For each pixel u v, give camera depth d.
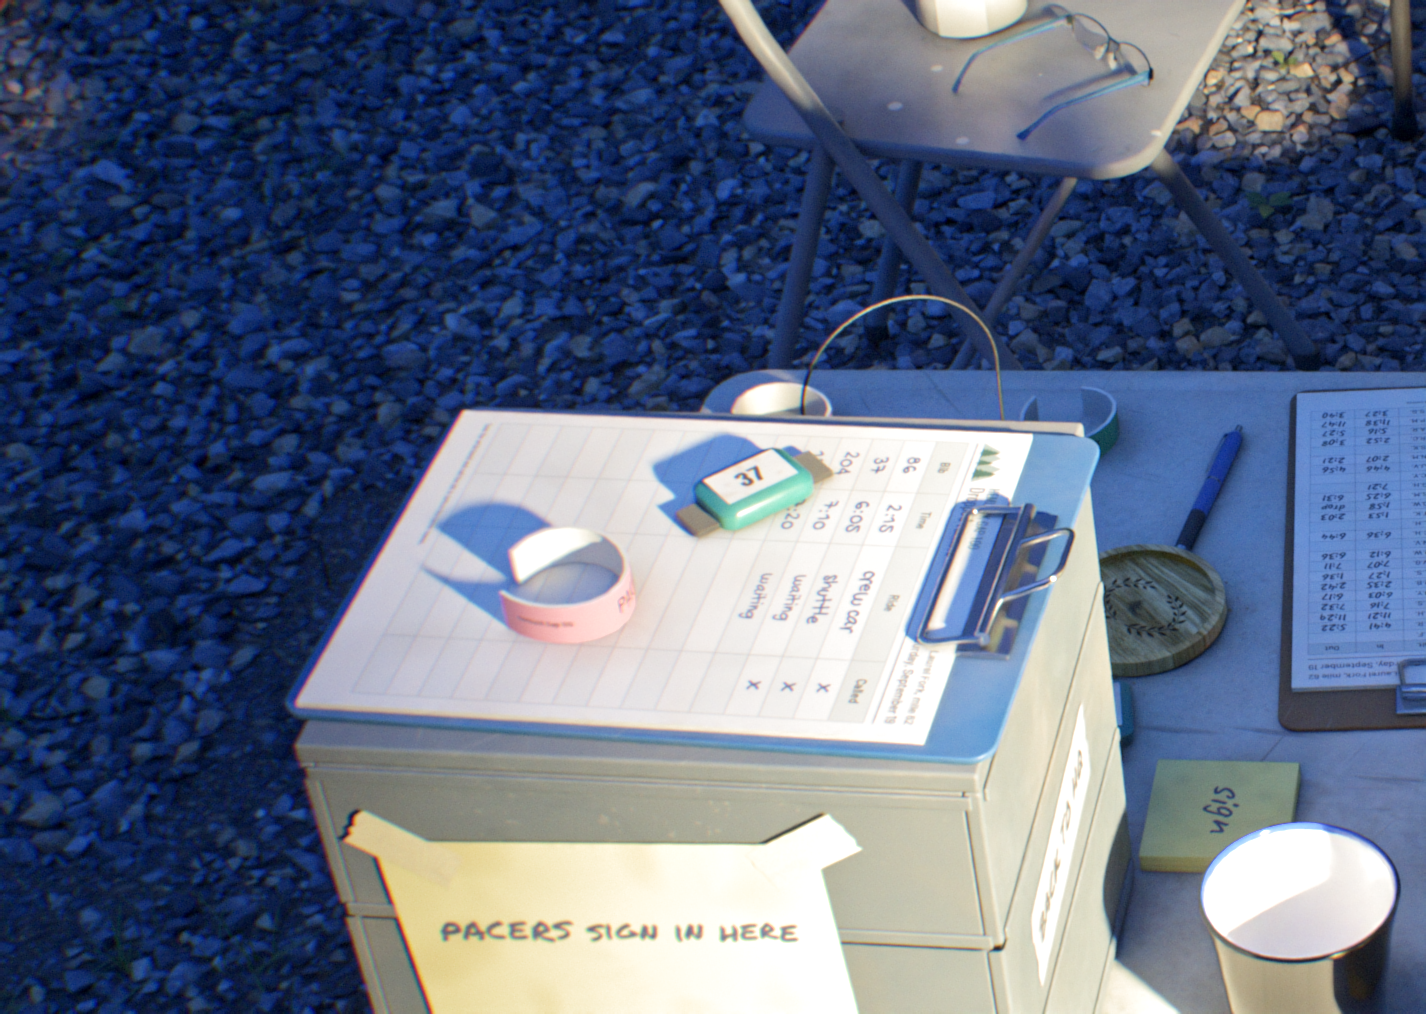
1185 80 3.026
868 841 1.456
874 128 2.990
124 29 4.213
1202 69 3.050
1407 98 3.784
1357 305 3.569
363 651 1.504
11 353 3.624
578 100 4.008
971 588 1.517
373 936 1.529
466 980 1.534
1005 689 1.464
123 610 3.265
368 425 3.487
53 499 3.425
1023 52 3.082
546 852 1.480
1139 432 2.110
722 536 1.558
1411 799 1.830
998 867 1.470
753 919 1.488
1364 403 2.110
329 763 1.470
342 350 3.593
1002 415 1.828
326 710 1.477
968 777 1.428
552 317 3.633
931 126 2.987
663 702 1.466
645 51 4.087
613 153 3.891
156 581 3.285
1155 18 3.119
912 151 2.964
